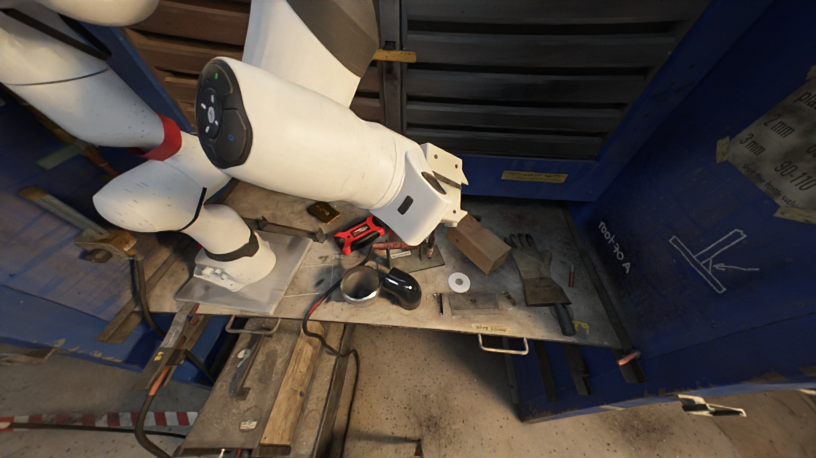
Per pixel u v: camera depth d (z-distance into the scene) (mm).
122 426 1360
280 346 966
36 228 610
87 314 696
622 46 597
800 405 1530
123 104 466
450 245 950
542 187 875
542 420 1239
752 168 529
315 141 188
